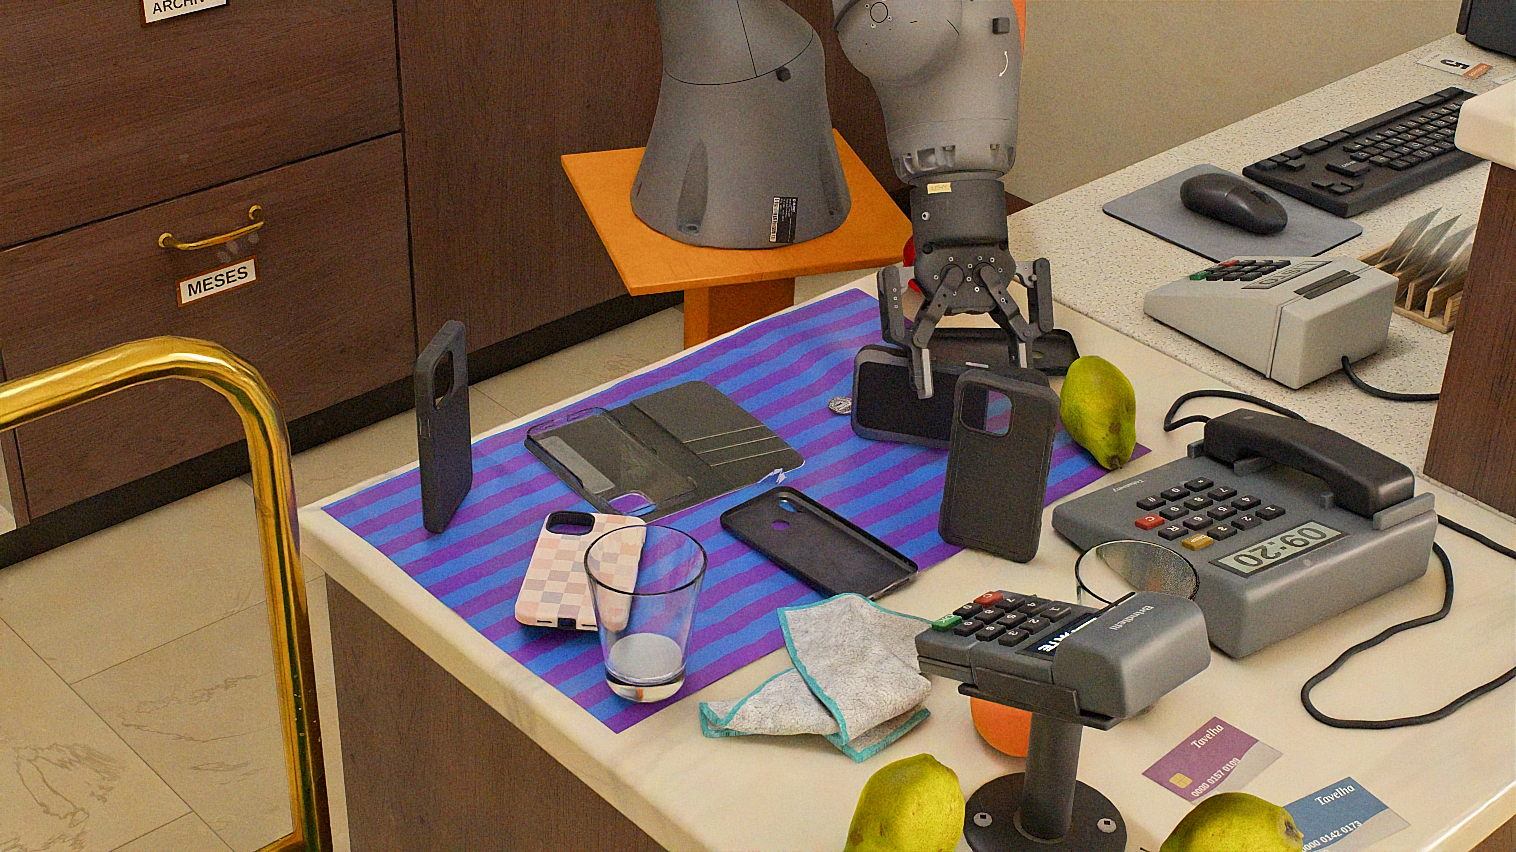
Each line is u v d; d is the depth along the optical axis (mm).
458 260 3138
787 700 1455
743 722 1445
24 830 2469
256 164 2838
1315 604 1557
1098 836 1374
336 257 2987
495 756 1596
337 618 1724
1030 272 1739
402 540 1640
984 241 1712
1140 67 3469
